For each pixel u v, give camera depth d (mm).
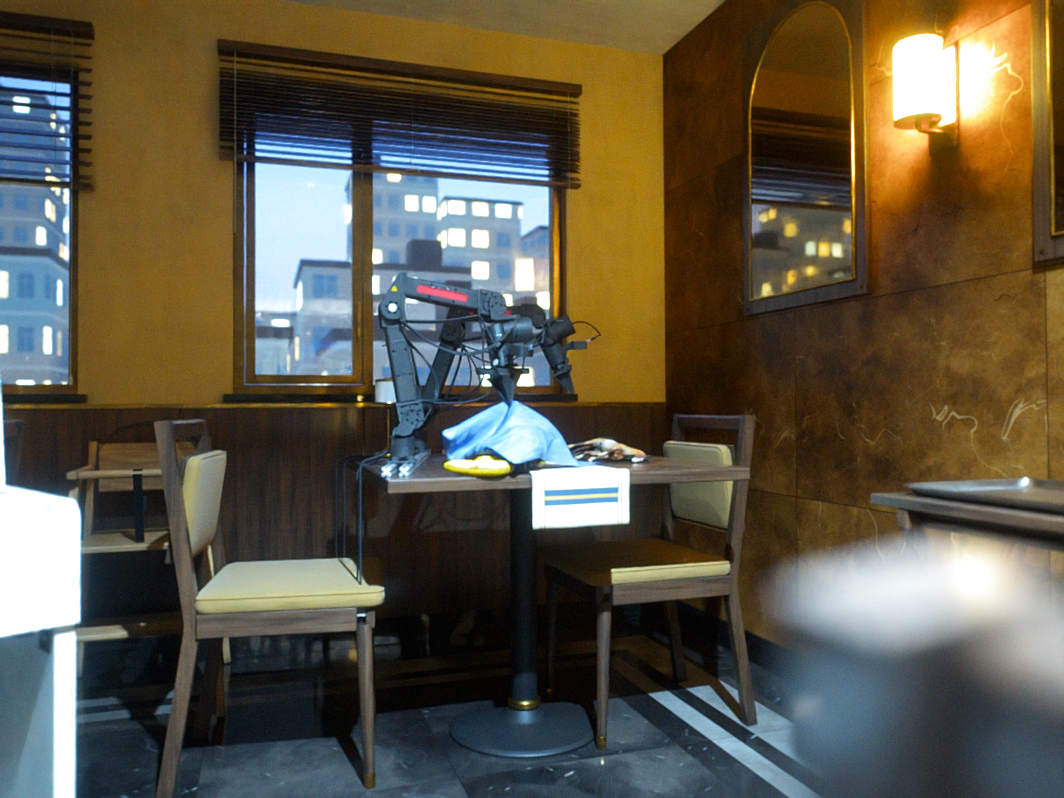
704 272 3230
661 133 3555
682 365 3397
